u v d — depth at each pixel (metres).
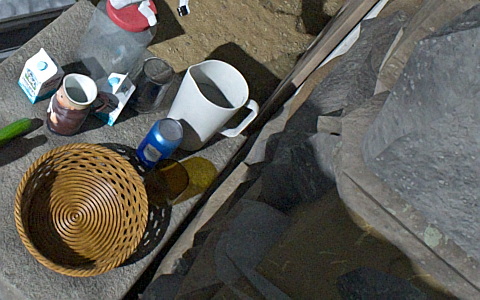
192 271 1.046
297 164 0.883
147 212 1.448
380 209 0.712
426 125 0.610
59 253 1.410
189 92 1.527
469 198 0.617
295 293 0.860
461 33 0.602
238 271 0.935
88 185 1.514
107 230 1.466
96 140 1.587
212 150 1.656
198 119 1.536
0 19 1.922
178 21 2.659
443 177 0.623
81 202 1.487
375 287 0.762
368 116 0.723
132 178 1.496
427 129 0.611
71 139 1.572
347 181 0.733
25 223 1.417
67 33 1.740
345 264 0.784
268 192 0.996
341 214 0.750
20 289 1.353
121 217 1.492
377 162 0.659
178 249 1.465
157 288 1.128
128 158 1.583
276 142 1.330
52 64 1.534
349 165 0.696
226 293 0.946
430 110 0.608
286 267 0.846
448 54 0.606
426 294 0.735
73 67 1.686
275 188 0.972
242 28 2.728
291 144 1.091
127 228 1.463
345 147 0.712
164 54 2.548
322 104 1.124
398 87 0.642
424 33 0.680
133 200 1.485
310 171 0.863
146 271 2.058
